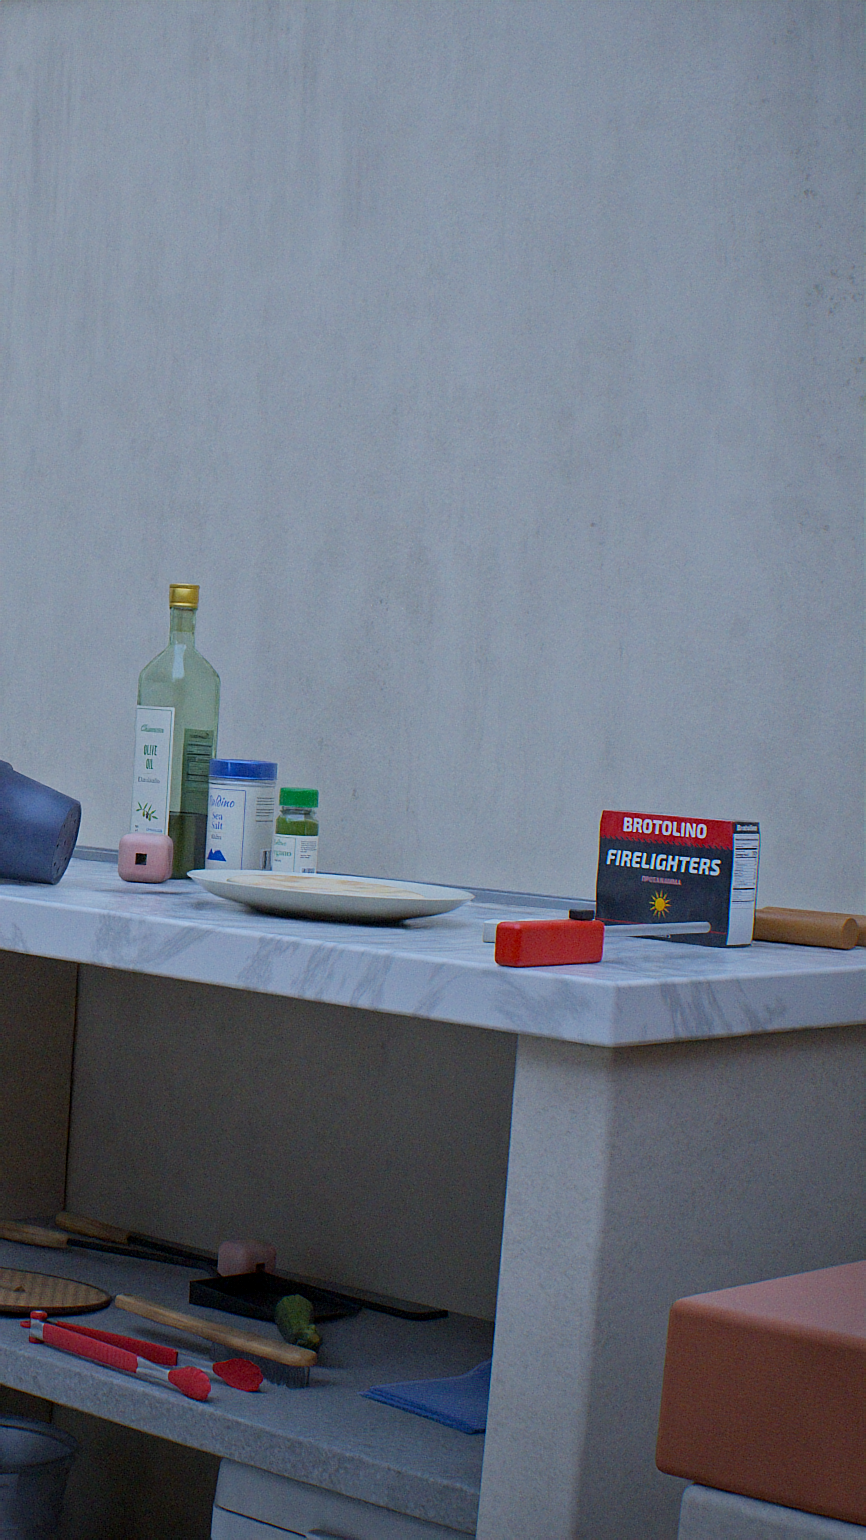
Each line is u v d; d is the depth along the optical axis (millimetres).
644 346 2838
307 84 3206
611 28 2876
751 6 2741
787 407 2703
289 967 2404
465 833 2997
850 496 2645
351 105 3153
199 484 3318
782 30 2712
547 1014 2193
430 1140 3015
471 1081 2976
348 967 2353
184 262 3349
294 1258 3156
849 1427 1438
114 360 3435
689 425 2793
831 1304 1520
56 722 3491
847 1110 2392
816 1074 2358
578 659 2891
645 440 2834
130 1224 3359
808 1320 1479
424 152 3069
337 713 3142
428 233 3062
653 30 2834
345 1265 3098
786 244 2707
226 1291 2995
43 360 3533
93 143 3477
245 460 3263
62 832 2808
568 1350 2196
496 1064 2951
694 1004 2209
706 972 2248
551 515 2924
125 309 3424
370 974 2334
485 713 2982
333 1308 2930
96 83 3476
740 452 2745
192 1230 3280
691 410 2791
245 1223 3216
